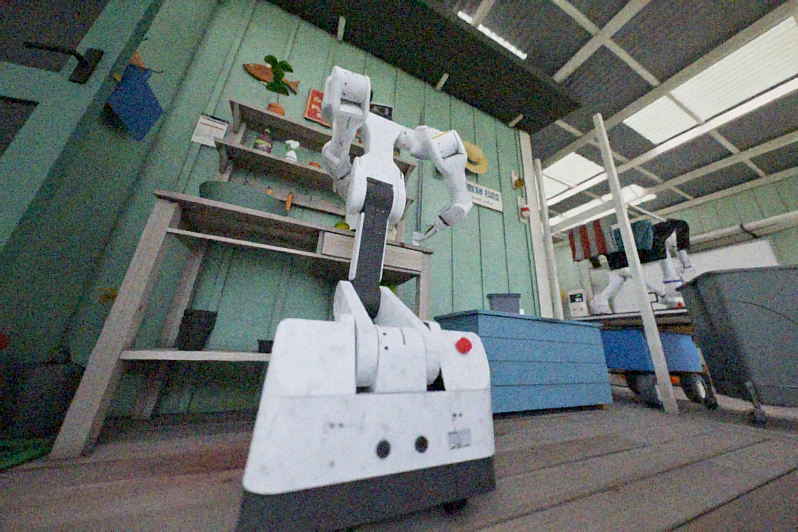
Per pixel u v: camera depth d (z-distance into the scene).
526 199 2.733
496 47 2.107
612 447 0.957
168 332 1.156
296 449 0.410
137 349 0.908
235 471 0.669
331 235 1.173
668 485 0.691
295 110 1.838
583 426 1.218
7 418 0.769
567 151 3.311
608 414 1.493
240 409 1.254
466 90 2.575
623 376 3.981
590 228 2.453
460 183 1.084
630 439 1.064
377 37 2.152
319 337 0.519
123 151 1.204
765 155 3.336
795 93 2.528
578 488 0.656
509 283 2.267
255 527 0.372
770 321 1.431
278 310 1.432
